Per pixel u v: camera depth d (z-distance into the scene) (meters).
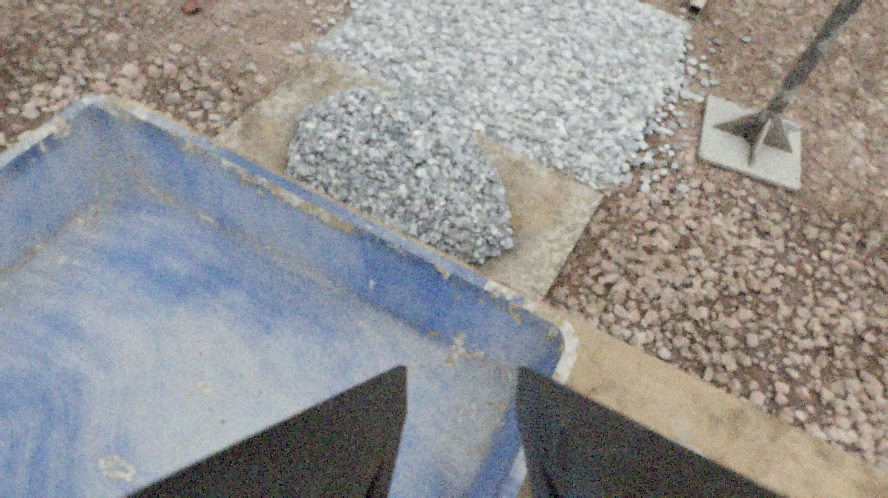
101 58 1.198
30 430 0.317
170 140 0.369
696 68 1.458
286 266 0.388
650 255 1.125
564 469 0.082
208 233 0.396
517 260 1.059
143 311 0.361
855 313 1.112
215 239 0.395
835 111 1.431
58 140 0.358
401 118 0.975
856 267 1.174
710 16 1.581
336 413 0.086
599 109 1.307
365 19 1.368
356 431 0.080
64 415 0.323
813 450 0.376
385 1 1.414
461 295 0.344
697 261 1.130
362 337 0.371
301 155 1.009
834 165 1.333
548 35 1.421
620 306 1.051
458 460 0.338
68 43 1.217
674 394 0.384
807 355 1.050
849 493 0.364
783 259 1.170
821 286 1.140
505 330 0.346
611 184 1.208
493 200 1.008
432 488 0.328
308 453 0.073
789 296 1.123
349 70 1.265
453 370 0.367
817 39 1.121
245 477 0.066
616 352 0.394
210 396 0.339
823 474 0.368
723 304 1.092
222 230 0.395
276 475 0.067
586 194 1.166
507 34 1.401
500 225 1.027
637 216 1.168
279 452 0.073
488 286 0.336
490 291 0.335
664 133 1.308
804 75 1.169
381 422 0.092
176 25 1.283
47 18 1.241
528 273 1.047
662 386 0.386
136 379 0.339
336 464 0.071
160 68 1.219
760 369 1.028
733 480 0.067
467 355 0.369
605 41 1.446
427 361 0.368
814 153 1.340
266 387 0.346
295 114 1.176
